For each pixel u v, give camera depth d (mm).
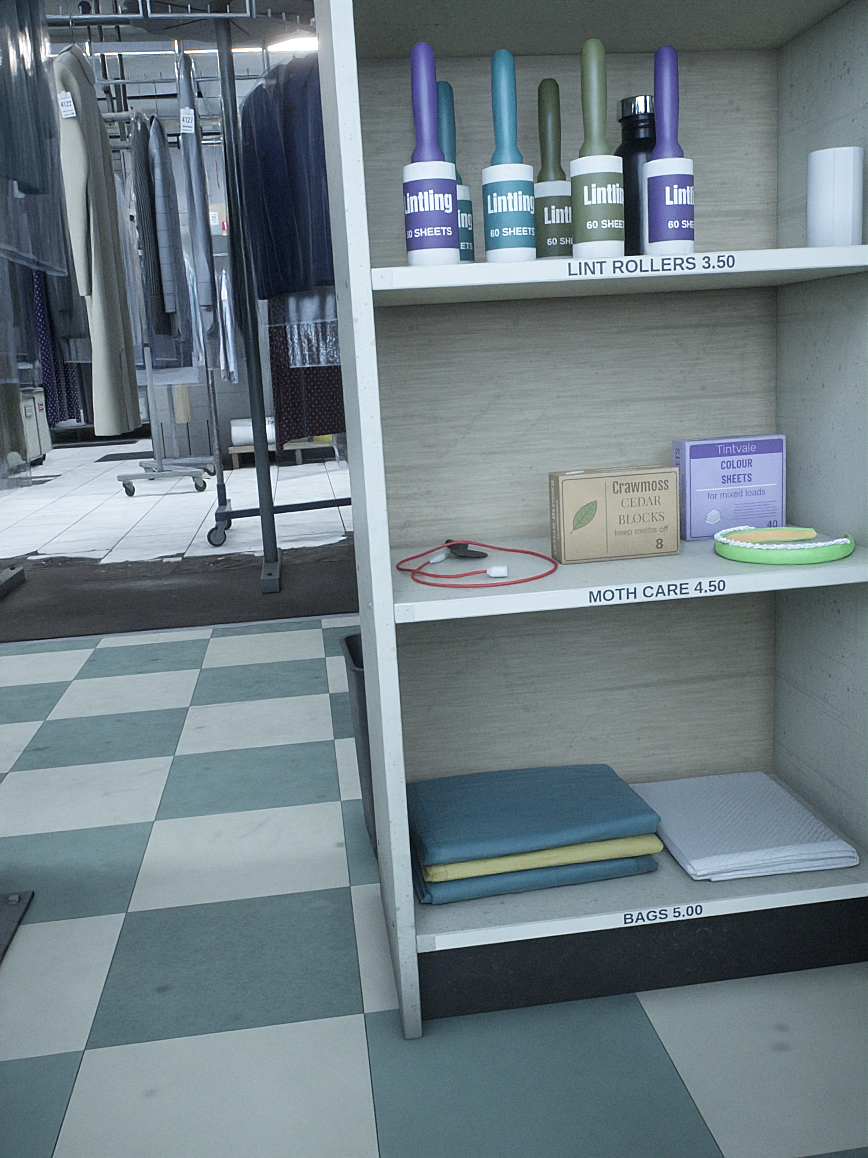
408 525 1376
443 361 1342
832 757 1336
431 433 1358
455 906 1198
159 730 2217
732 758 1503
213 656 2765
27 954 1381
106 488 7046
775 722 1496
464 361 1346
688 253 1041
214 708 2340
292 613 3196
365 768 1548
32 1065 1157
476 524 1388
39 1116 1076
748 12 1166
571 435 1383
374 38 1182
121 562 4254
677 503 1220
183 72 2912
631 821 1223
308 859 1601
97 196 3084
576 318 1354
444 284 1014
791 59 1291
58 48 3696
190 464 7956
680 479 1314
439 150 1056
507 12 1118
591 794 1296
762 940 1234
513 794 1308
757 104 1333
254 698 2395
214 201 7904
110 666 2727
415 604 1070
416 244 1063
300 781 1902
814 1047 1113
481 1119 1036
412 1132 1024
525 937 1158
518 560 1255
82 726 2271
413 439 1356
